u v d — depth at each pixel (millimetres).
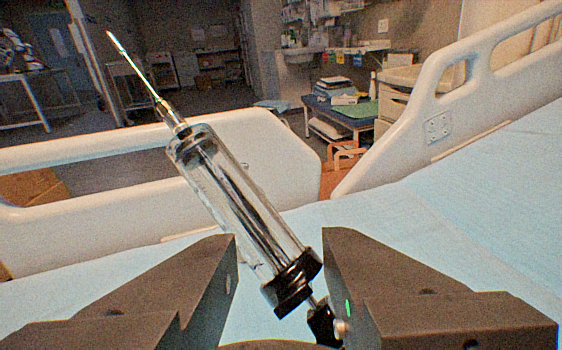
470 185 598
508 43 838
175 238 624
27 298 467
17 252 548
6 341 56
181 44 7489
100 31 4121
